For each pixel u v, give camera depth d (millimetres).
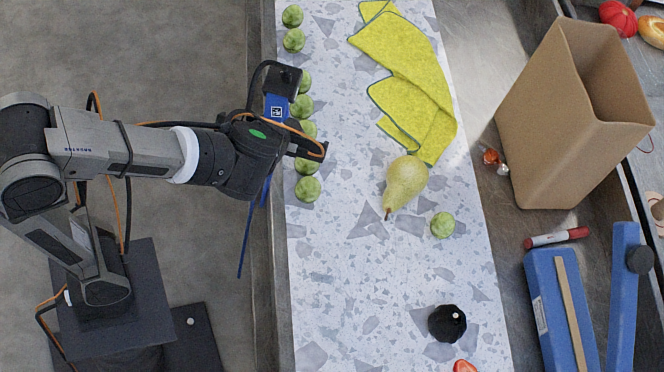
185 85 2056
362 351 888
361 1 1260
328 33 1196
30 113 519
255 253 1553
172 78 2060
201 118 2002
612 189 1053
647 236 996
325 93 1118
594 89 1042
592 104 1050
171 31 2166
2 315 1540
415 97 1137
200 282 1721
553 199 1057
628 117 947
